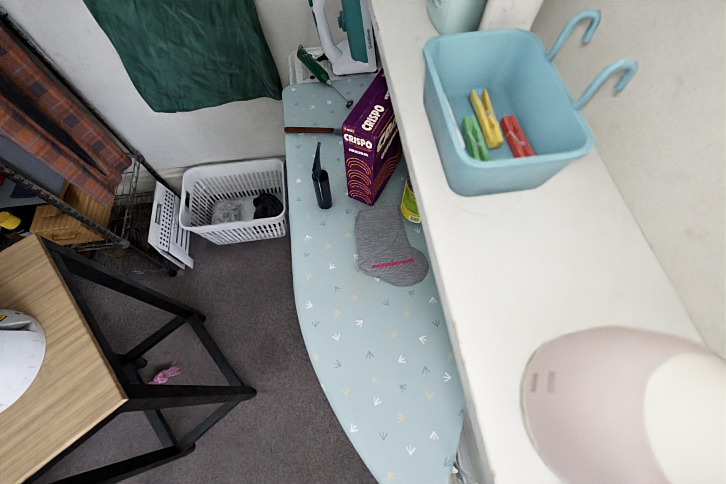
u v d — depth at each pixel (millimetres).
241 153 1514
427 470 509
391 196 718
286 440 1267
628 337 176
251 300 1497
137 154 1367
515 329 255
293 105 832
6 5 884
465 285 270
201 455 1248
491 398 235
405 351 582
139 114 1247
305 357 1394
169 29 921
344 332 596
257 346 1413
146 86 1043
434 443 524
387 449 521
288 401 1324
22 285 662
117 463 874
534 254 281
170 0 850
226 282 1533
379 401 549
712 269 241
